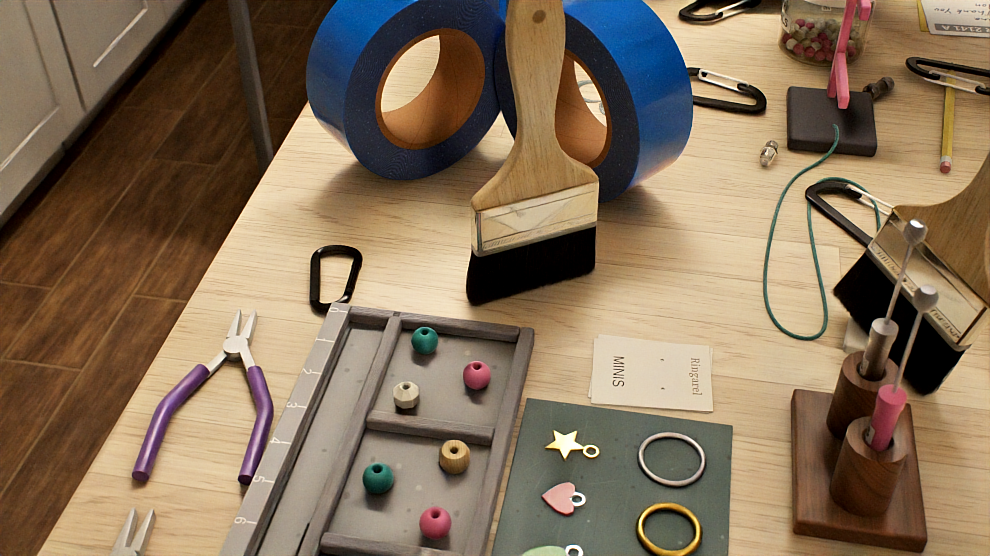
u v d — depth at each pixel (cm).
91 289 202.4
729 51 87.1
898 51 86.8
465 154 75.8
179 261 208.1
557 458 55.9
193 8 284.9
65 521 53.6
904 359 46.7
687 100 66.4
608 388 59.6
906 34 88.8
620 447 56.4
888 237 58.9
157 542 52.6
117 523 53.5
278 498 53.8
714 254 68.3
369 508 53.5
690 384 59.8
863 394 52.8
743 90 81.9
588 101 81.7
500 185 59.7
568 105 74.0
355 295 65.8
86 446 174.1
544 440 56.8
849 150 75.7
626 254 68.4
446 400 58.8
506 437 55.7
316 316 64.4
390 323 62.2
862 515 51.8
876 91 80.9
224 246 69.5
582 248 65.1
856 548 51.9
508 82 72.2
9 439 175.4
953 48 87.0
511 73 56.1
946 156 74.8
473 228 61.4
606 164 68.2
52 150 217.2
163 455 56.6
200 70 261.3
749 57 86.4
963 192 54.4
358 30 66.4
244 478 54.7
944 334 56.6
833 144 75.4
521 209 61.2
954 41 87.8
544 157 59.7
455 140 74.5
